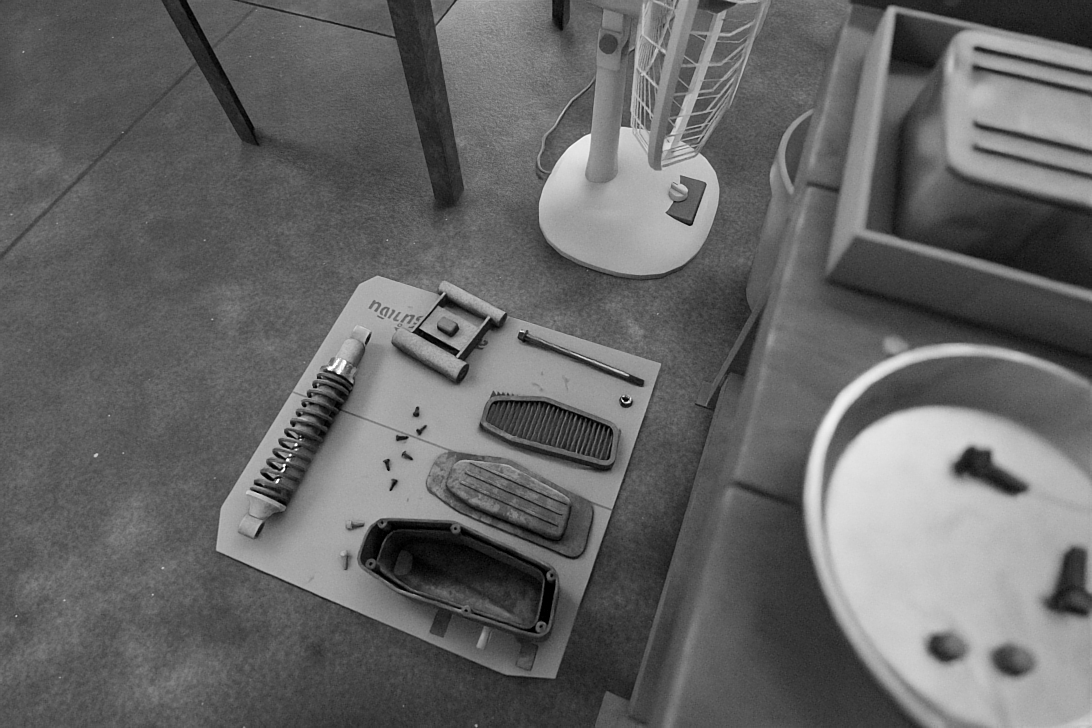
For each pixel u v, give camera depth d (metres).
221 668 0.705
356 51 1.255
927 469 0.233
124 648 0.716
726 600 0.226
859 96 0.351
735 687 0.212
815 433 0.257
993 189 0.256
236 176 1.087
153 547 0.773
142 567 0.761
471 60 1.235
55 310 0.952
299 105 1.176
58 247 1.014
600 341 0.913
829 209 0.317
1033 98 0.276
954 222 0.276
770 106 1.160
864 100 0.333
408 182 1.073
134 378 0.891
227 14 1.327
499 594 0.733
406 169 1.089
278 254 1.000
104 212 1.050
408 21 0.754
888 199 0.314
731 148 1.106
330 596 0.737
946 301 0.278
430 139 0.927
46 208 1.057
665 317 0.932
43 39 1.297
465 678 0.698
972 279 0.262
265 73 1.225
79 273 0.986
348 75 1.218
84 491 0.809
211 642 0.719
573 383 0.873
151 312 0.947
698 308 0.939
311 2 0.828
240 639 0.720
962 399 0.243
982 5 0.374
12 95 1.208
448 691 0.692
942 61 0.303
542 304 0.946
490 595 0.733
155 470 0.823
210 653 0.713
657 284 0.962
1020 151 0.255
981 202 0.262
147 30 1.304
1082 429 0.228
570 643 0.715
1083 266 0.271
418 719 0.679
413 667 0.704
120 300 0.959
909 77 0.361
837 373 0.271
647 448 0.831
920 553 0.218
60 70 1.244
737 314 0.933
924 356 0.229
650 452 0.828
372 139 1.127
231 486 0.811
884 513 0.225
